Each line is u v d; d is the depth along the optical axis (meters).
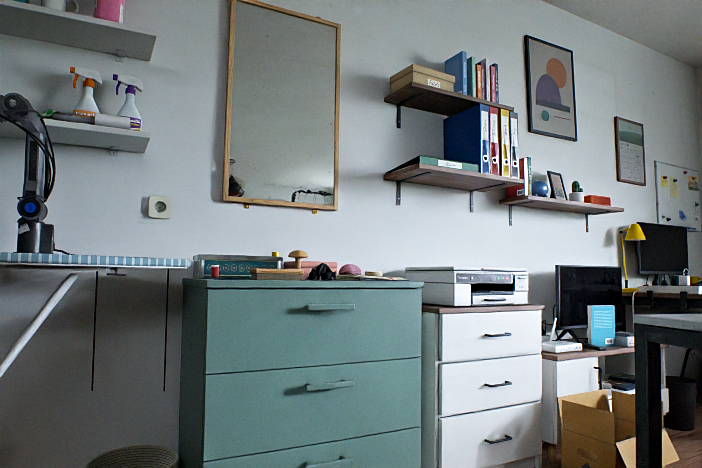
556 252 2.652
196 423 1.379
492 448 1.852
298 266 1.590
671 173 3.267
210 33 1.813
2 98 1.225
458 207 2.336
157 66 1.714
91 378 1.549
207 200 1.769
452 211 2.316
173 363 1.674
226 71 1.834
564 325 2.422
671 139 3.320
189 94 1.762
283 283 1.424
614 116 3.006
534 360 1.991
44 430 1.475
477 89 2.219
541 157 2.646
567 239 2.704
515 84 2.588
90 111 1.517
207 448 1.294
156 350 1.650
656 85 3.277
